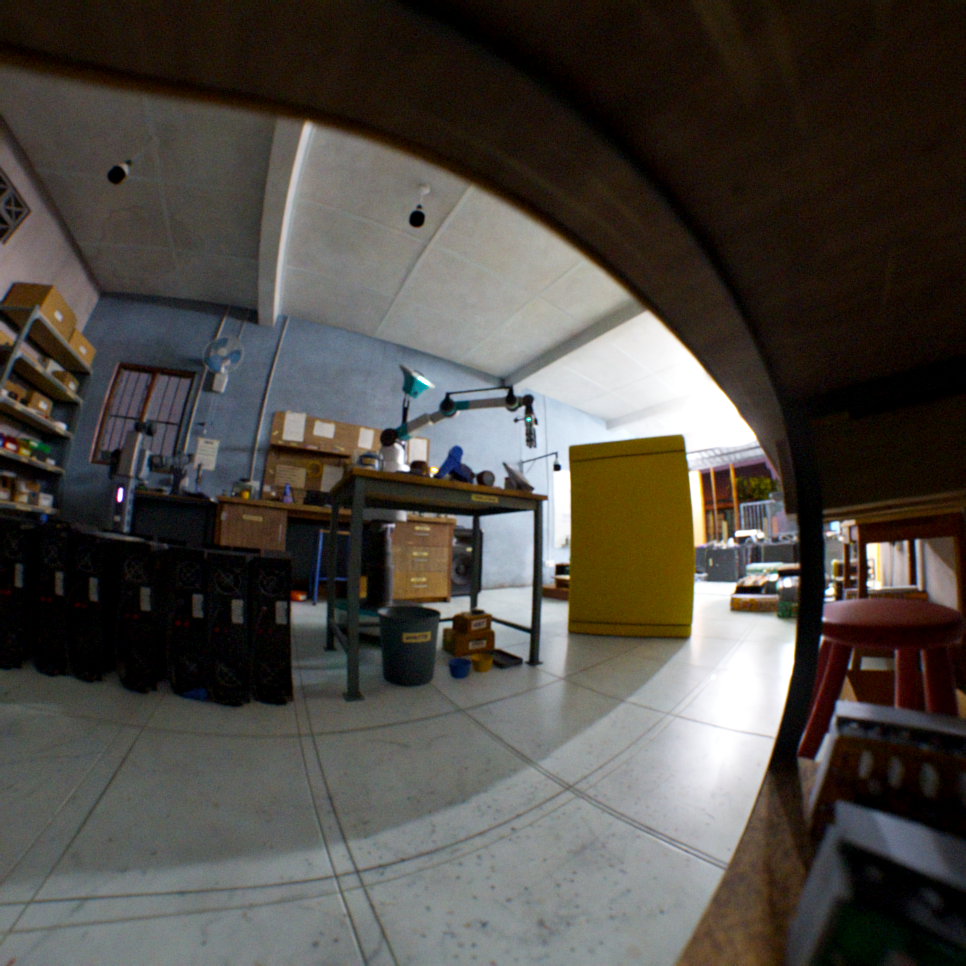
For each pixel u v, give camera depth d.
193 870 0.172
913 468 0.147
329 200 1.829
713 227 0.116
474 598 1.903
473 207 1.982
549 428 5.206
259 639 0.884
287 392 3.173
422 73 0.063
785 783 0.151
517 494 1.439
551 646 1.652
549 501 4.920
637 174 0.083
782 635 1.152
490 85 0.068
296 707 0.826
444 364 4.301
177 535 2.403
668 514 1.725
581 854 0.310
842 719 0.120
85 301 1.710
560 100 0.059
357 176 1.646
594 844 0.328
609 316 3.136
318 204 1.844
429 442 3.985
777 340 0.190
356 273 2.697
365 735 0.737
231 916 0.131
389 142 0.095
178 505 2.446
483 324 3.538
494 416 4.618
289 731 0.681
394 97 0.073
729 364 0.247
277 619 0.928
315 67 0.053
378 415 3.704
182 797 0.305
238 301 2.841
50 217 0.829
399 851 0.335
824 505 0.259
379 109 0.078
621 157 0.077
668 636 1.569
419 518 2.971
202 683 0.755
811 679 0.205
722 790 0.361
